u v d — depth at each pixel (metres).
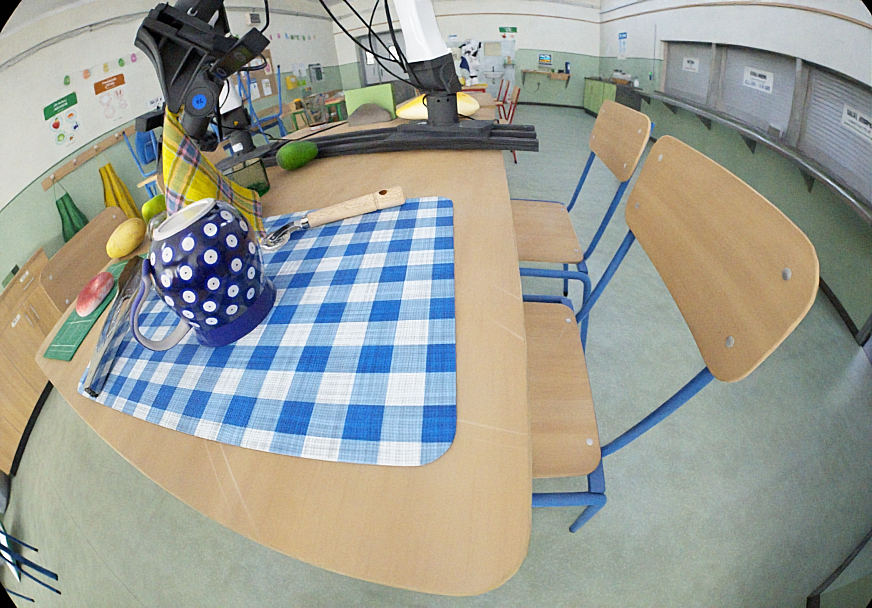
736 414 0.771
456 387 0.168
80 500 0.537
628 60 3.908
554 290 1.351
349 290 0.236
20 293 0.695
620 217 1.848
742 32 1.205
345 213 0.323
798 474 0.497
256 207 0.355
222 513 0.113
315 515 0.118
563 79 5.441
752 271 0.194
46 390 0.915
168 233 0.147
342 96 3.771
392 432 0.149
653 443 0.785
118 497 0.629
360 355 0.188
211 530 0.641
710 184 0.256
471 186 0.376
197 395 0.167
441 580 0.096
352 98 0.826
